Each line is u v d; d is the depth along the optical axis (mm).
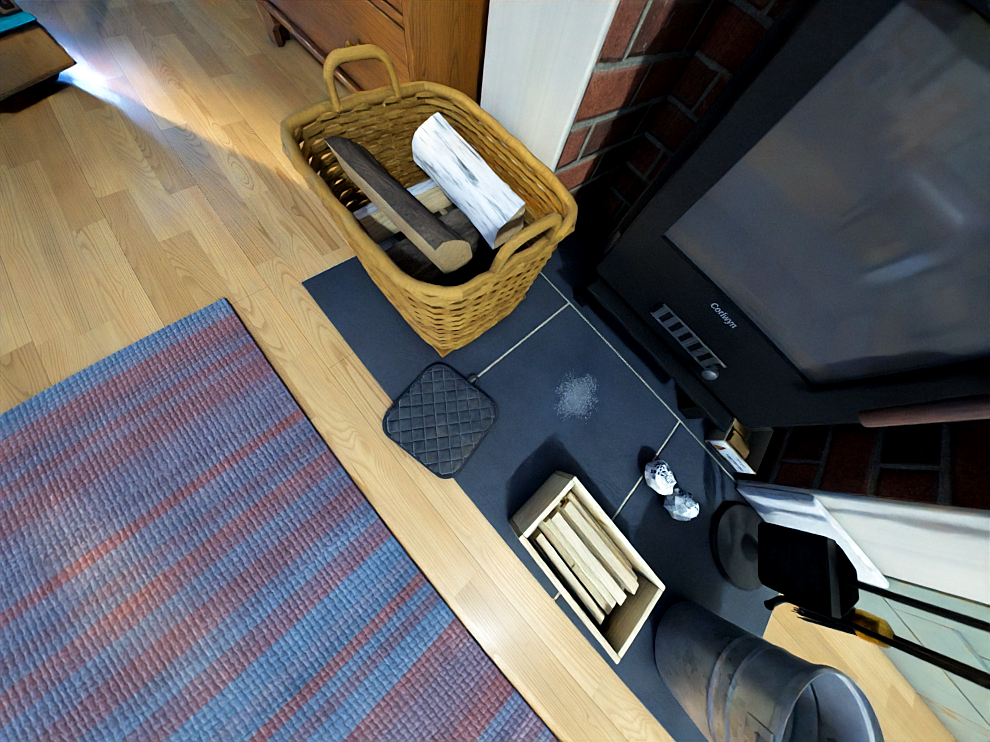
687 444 579
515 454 494
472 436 478
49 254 435
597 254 499
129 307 439
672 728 393
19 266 417
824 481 439
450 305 319
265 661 328
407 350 518
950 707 444
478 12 414
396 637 368
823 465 461
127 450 370
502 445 495
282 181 595
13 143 486
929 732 471
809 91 200
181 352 431
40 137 504
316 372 473
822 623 381
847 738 280
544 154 446
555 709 379
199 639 320
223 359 442
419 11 364
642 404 589
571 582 391
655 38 348
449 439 468
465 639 384
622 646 353
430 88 403
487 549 436
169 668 304
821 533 454
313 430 436
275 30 718
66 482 340
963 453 321
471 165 370
